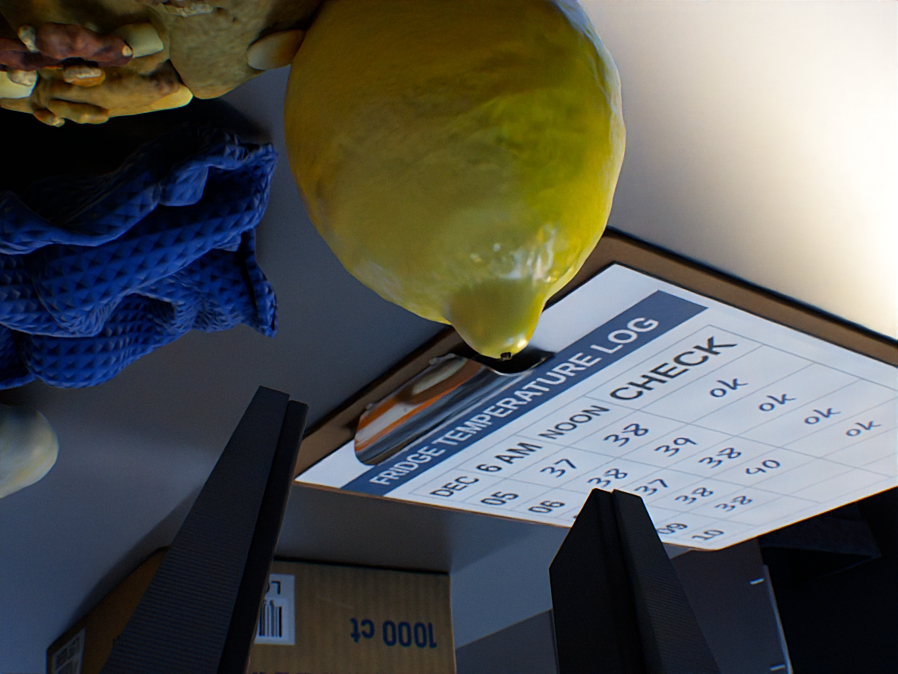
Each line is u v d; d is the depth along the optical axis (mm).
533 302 173
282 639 552
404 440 390
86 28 165
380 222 168
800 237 315
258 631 547
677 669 73
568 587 91
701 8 226
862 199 299
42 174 259
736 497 523
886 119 266
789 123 265
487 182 161
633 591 82
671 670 73
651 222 301
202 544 68
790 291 345
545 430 422
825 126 267
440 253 166
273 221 285
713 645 1786
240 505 73
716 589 1853
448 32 161
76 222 222
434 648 602
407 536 558
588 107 169
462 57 160
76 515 486
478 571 635
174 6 165
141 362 354
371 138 163
